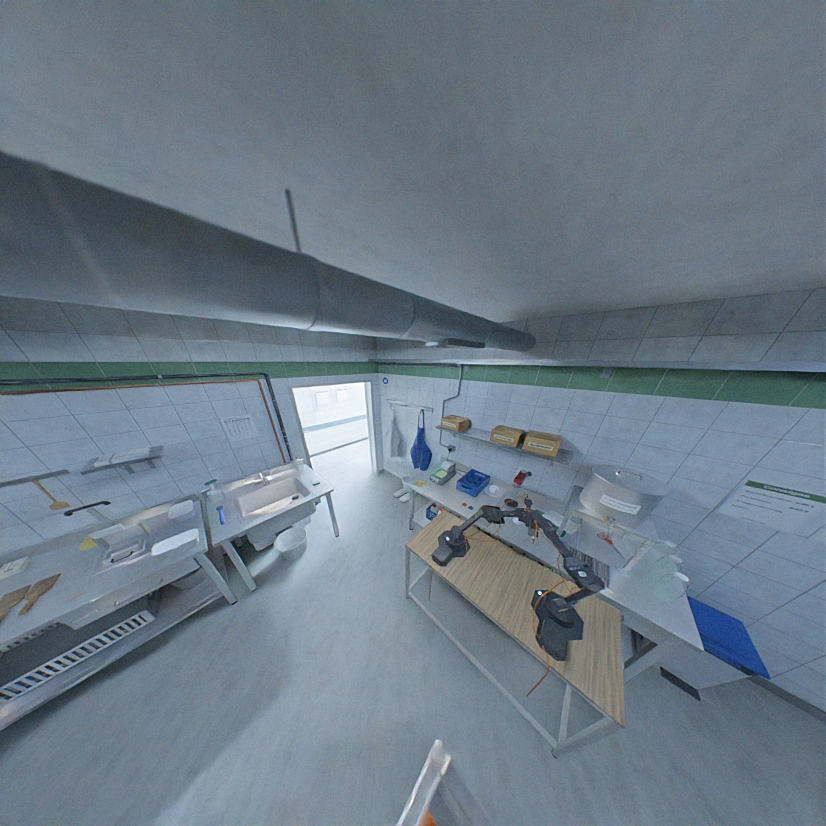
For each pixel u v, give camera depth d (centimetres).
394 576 180.8
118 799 88.7
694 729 106.9
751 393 93.6
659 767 96.8
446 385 205.8
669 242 48.6
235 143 27.1
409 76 20.5
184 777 93.4
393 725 107.2
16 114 24.1
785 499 96.1
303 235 47.2
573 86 21.2
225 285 28.2
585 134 25.6
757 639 116.8
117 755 98.4
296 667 127.0
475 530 146.0
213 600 146.5
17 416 108.4
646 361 102.4
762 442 95.8
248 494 182.6
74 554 125.0
